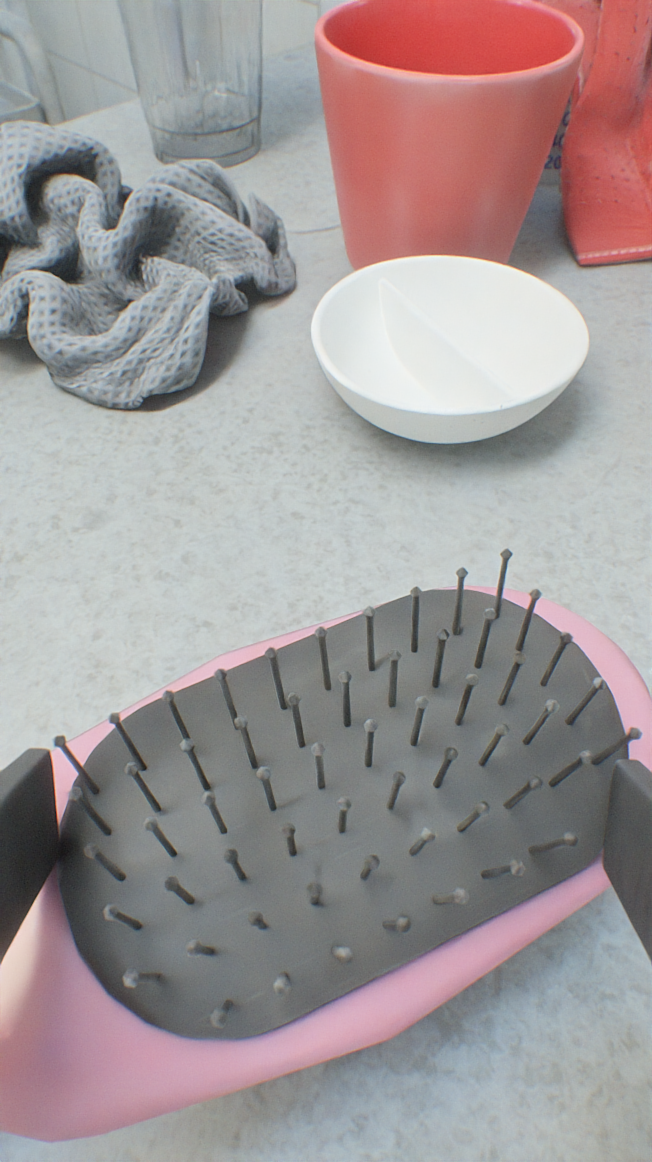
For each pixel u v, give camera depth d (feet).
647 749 0.417
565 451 0.950
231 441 0.975
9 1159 0.521
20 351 1.107
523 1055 0.554
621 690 0.433
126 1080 0.344
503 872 0.334
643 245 1.217
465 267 1.016
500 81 0.890
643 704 0.431
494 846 0.376
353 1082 0.546
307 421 0.996
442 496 0.906
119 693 0.750
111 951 0.357
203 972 0.350
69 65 3.399
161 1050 0.348
